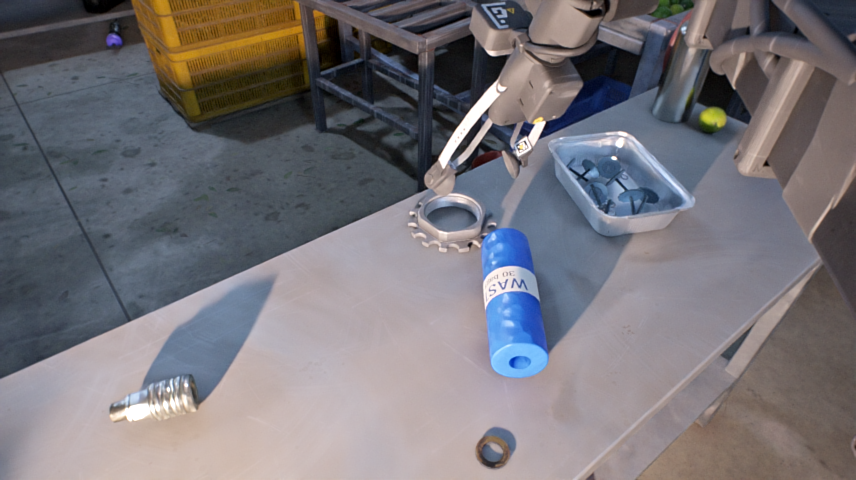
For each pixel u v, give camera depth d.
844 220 0.145
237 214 1.973
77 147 2.266
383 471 0.522
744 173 0.197
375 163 2.241
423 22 1.811
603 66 3.007
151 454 0.528
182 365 0.604
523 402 0.581
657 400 0.588
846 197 0.146
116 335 0.633
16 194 2.023
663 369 0.618
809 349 1.587
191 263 1.780
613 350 0.636
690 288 0.714
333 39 2.788
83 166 2.167
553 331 0.654
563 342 0.642
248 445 0.537
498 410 0.573
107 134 2.347
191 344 0.626
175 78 2.256
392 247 0.757
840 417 1.425
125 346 0.621
